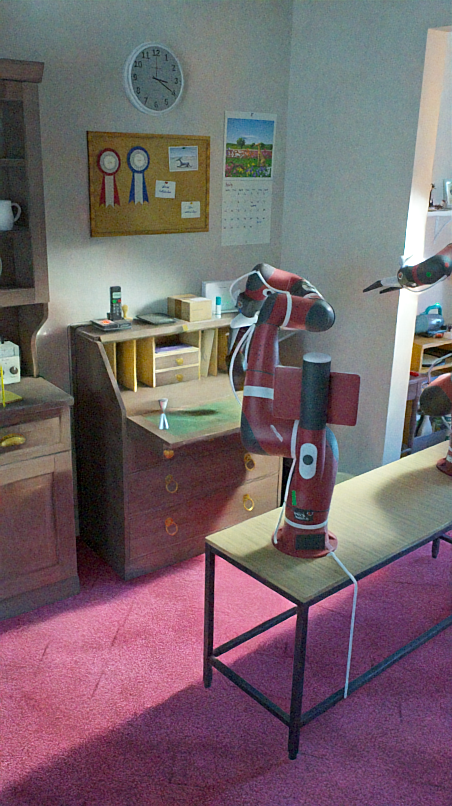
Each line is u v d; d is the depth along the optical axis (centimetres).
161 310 339.5
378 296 324.3
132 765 217.9
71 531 289.5
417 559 333.4
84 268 310.8
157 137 312.0
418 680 256.4
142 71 296.7
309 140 341.9
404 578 318.1
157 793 208.6
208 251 345.7
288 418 221.8
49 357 312.8
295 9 334.5
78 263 308.5
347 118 320.8
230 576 316.1
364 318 333.5
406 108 294.8
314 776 215.7
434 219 434.6
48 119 284.3
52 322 309.1
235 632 279.4
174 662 262.1
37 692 246.0
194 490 318.9
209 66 318.9
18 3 266.2
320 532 222.6
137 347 328.5
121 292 324.5
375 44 301.6
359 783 213.7
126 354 317.8
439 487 271.6
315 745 227.0
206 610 240.0
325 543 223.9
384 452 338.7
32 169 253.2
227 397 313.3
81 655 264.5
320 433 215.5
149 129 310.5
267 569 215.2
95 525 326.3
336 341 350.8
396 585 312.8
